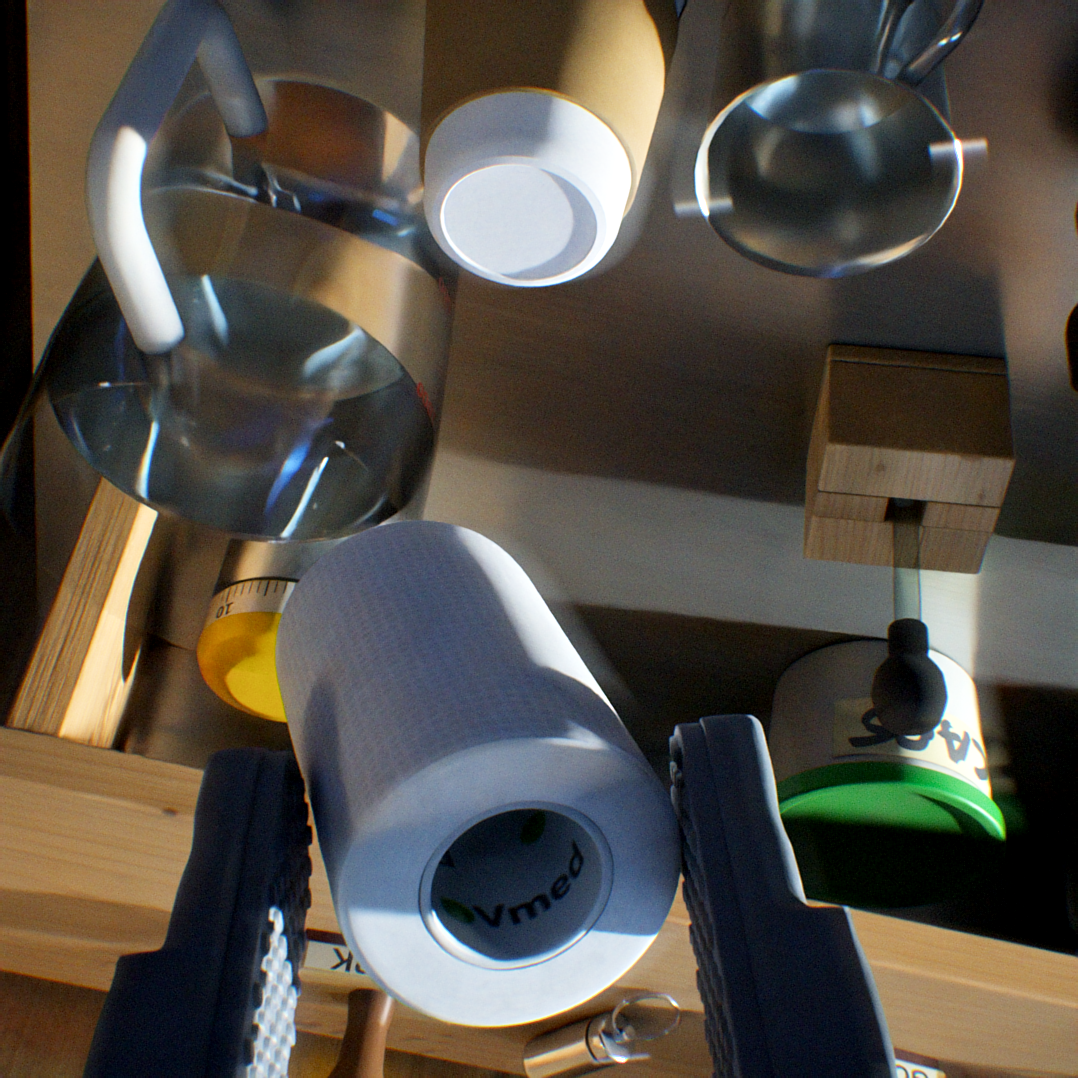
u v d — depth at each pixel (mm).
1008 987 536
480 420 591
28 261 966
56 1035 704
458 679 221
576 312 547
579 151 371
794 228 457
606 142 378
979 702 682
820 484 529
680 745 224
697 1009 572
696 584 646
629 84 388
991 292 520
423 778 206
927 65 402
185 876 207
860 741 625
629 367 563
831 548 552
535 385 575
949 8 449
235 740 699
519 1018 223
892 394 528
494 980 220
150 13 480
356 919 211
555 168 369
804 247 452
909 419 521
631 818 216
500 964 219
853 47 408
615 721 225
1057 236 501
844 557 554
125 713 680
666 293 536
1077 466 573
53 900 568
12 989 712
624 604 661
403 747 212
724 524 618
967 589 629
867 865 656
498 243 389
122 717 673
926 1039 569
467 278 542
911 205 444
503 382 576
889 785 608
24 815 525
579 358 563
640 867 219
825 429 522
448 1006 219
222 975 191
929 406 525
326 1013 611
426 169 385
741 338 547
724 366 557
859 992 182
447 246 391
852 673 649
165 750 689
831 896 675
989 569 619
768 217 456
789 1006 180
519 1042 610
